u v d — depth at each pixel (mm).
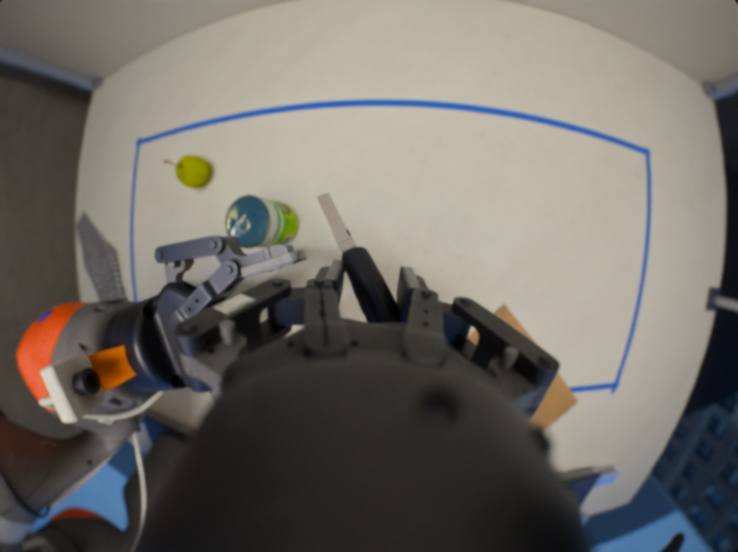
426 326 86
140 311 148
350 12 371
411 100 390
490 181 394
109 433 174
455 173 400
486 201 399
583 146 356
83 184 520
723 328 1004
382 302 147
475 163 393
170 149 460
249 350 99
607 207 365
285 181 437
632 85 308
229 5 360
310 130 419
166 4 296
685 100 275
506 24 336
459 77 371
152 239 496
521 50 343
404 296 139
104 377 121
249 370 65
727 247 927
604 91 326
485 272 416
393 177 414
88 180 514
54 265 868
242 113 429
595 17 272
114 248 516
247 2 363
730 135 549
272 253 154
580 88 336
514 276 410
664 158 321
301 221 444
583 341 406
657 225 348
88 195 520
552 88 347
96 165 502
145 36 370
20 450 82
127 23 300
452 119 386
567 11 292
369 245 435
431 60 372
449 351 84
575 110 347
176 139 455
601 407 416
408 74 382
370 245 435
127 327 140
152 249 500
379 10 364
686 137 296
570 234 385
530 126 368
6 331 550
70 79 362
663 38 213
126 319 145
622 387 403
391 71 385
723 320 999
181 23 373
